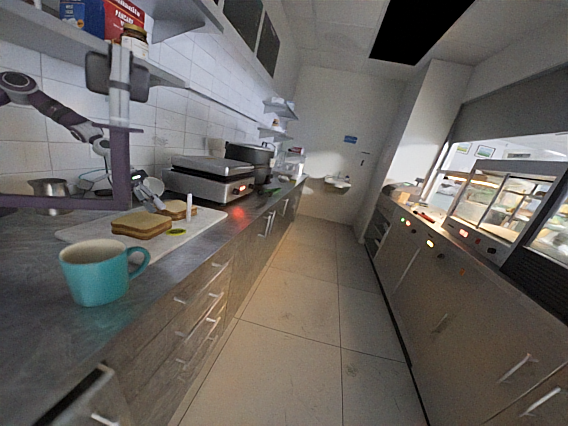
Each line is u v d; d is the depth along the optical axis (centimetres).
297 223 309.4
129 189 36.9
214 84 117.4
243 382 86.4
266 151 122.5
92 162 66.9
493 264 78.3
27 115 46.6
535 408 43.4
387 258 177.7
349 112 294.0
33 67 44.3
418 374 89.4
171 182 81.5
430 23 147.5
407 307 126.7
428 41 170.6
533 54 122.7
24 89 32.7
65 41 34.9
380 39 184.9
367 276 198.3
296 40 220.8
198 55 97.3
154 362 41.8
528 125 125.2
